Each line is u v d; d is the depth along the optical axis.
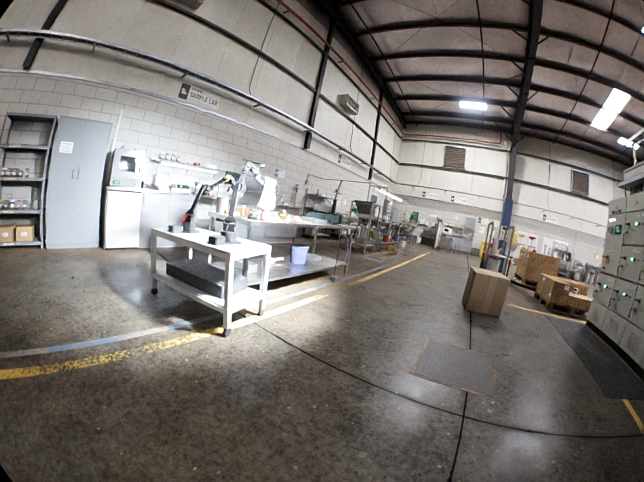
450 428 0.857
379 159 11.210
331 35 6.060
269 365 1.278
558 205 8.689
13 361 0.327
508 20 3.724
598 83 3.376
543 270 4.397
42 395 0.348
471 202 11.509
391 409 1.025
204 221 4.547
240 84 4.337
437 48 6.496
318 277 3.363
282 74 5.192
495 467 0.546
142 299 1.604
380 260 5.567
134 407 0.645
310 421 0.898
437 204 12.567
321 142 7.219
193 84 3.474
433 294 3.305
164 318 1.455
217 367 1.138
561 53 3.556
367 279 3.663
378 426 0.900
